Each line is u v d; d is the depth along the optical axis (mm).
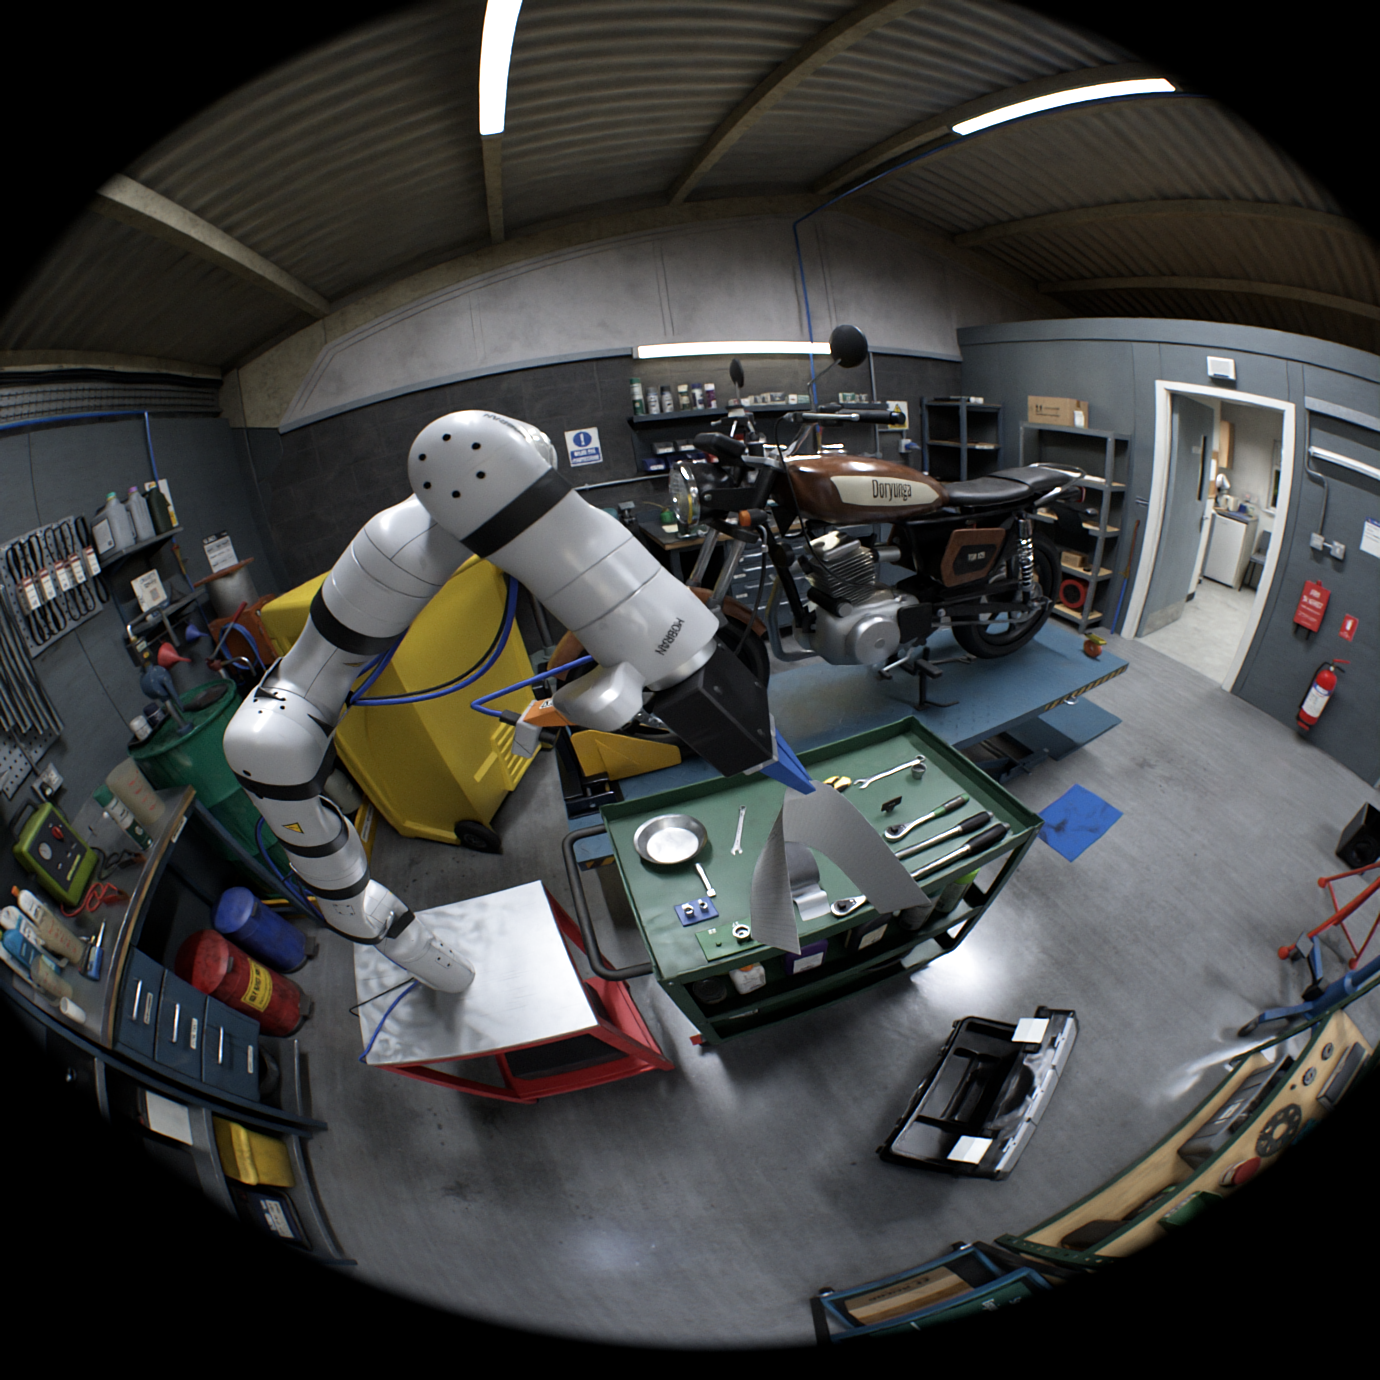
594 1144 692
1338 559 1141
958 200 2046
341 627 259
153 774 919
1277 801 1255
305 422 2124
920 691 1592
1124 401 2174
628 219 2109
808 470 1088
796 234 2376
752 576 2990
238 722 267
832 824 419
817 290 2739
